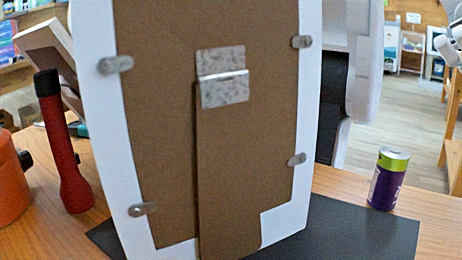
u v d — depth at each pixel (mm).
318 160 542
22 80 1369
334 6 457
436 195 272
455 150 1447
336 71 487
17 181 266
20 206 264
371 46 421
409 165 1753
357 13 421
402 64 4564
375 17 404
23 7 1472
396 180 248
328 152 528
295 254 224
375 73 438
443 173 1600
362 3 408
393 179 248
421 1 3938
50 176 349
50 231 248
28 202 283
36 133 493
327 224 254
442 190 1436
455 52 186
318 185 321
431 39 3628
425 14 3979
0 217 235
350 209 270
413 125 2365
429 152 1883
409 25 4239
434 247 202
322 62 502
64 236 244
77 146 436
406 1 4112
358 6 414
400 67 4606
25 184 287
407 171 1689
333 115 514
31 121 1890
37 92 233
